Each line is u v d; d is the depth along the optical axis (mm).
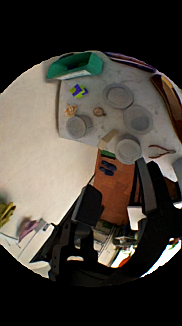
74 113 261
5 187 195
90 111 248
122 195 1702
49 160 445
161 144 201
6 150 173
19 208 284
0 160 154
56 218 757
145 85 105
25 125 215
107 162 1382
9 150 187
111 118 236
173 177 227
